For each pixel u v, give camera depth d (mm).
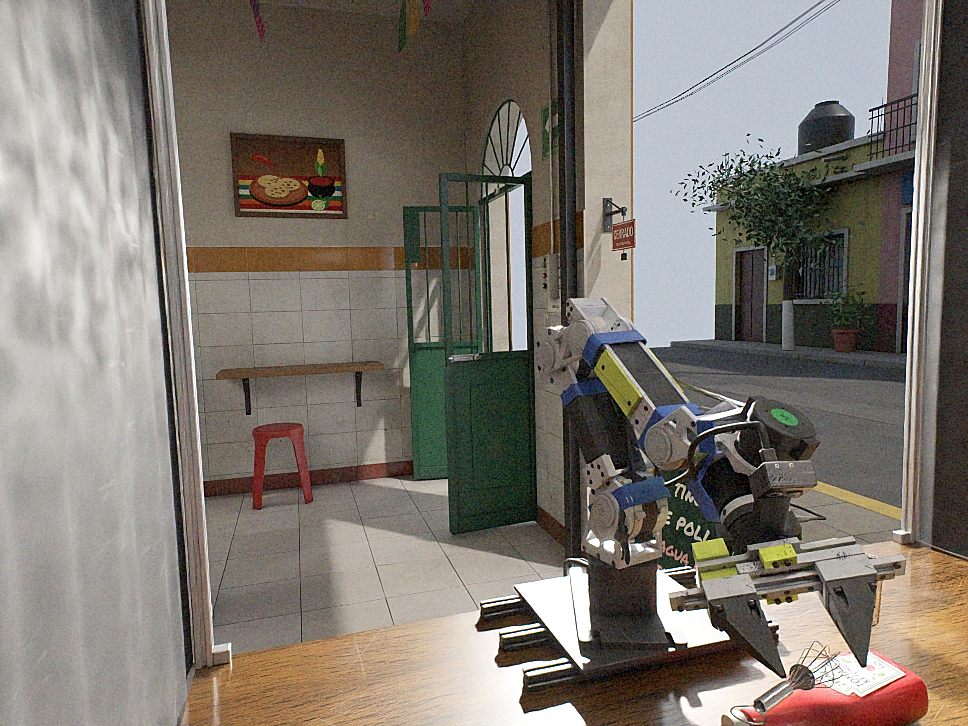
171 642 687
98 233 493
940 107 1062
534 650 812
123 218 588
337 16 3987
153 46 723
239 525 3456
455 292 4344
